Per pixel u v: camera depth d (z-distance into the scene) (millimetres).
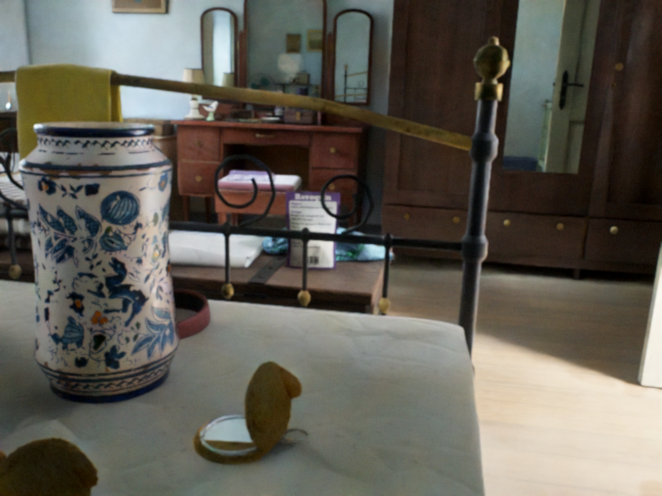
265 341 834
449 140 927
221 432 596
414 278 3124
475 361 2163
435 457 570
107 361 633
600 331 2489
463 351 823
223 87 971
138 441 589
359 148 3364
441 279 3123
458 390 709
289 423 630
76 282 615
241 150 3796
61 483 442
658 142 2913
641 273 3363
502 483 1481
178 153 3514
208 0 3711
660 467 1569
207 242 1411
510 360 2182
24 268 1226
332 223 1228
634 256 3053
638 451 1638
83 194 589
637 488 1480
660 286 1923
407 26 2984
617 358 2231
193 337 839
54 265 615
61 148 596
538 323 2554
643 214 2995
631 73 2862
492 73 886
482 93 895
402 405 664
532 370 2107
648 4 2782
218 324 888
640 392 1974
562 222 3074
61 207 594
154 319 661
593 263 3118
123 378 646
